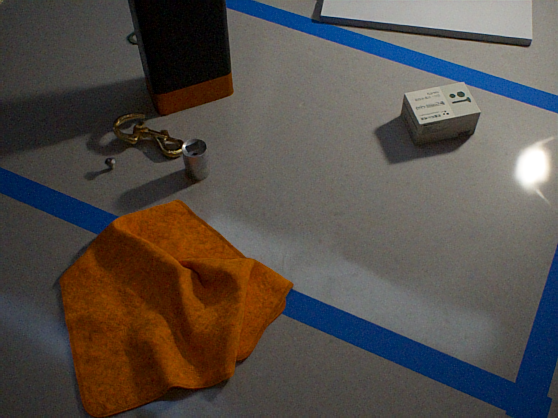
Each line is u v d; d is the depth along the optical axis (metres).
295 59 0.989
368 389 0.710
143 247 0.784
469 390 0.707
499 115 0.920
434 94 0.889
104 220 0.837
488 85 0.952
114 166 0.884
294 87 0.958
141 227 0.820
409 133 0.902
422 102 0.881
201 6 0.820
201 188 0.861
